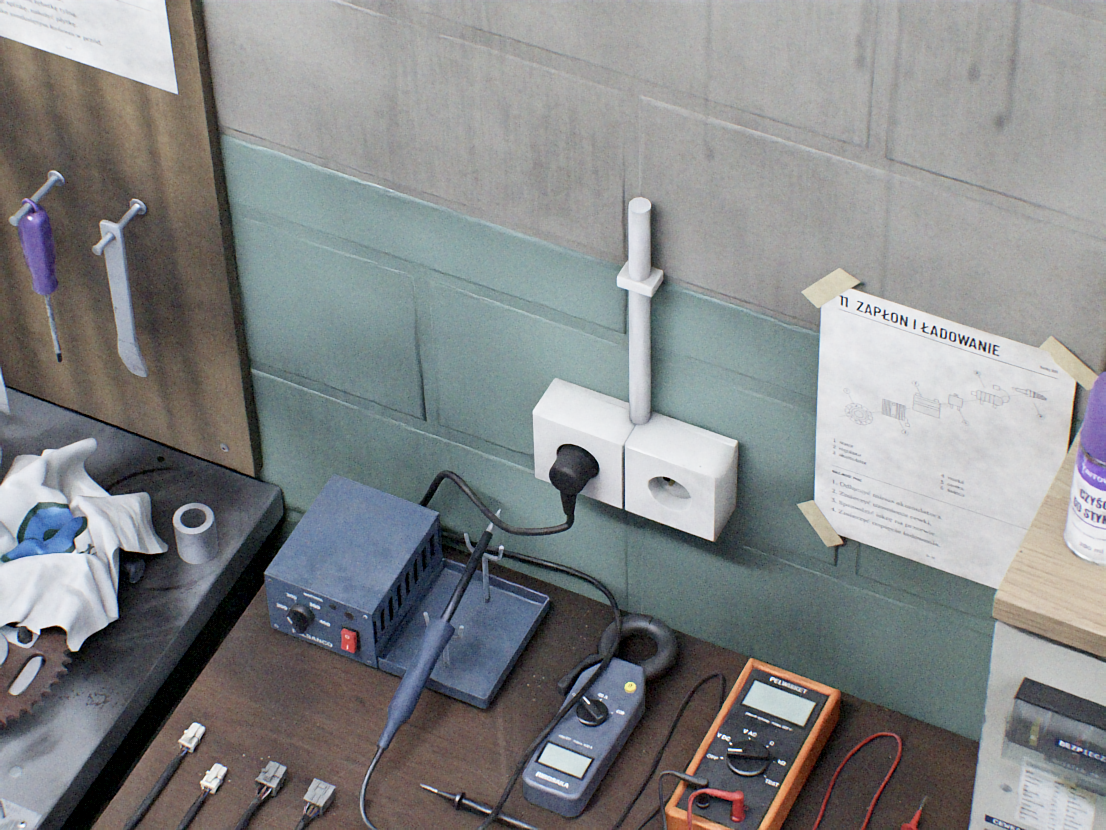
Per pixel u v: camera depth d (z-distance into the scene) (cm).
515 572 298.9
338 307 284.8
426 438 292.3
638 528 287.3
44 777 285.9
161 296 292.7
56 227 292.7
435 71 257.4
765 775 278.0
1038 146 233.1
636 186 256.1
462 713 288.2
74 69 275.5
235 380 296.5
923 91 234.5
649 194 255.7
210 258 285.3
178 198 281.3
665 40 243.1
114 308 288.6
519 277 270.2
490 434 287.4
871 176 242.9
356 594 286.8
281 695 290.1
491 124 258.7
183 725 288.1
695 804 276.2
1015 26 226.2
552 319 272.5
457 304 276.7
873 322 253.3
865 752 284.2
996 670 236.5
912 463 262.8
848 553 276.0
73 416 314.7
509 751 285.3
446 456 292.8
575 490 274.4
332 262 280.8
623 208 258.5
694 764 278.7
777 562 281.3
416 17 254.2
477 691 288.8
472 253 270.9
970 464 259.6
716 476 268.9
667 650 289.2
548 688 289.8
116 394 307.2
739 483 276.1
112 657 294.7
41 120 282.6
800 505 273.3
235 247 285.6
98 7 268.1
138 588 300.1
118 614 298.1
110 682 292.8
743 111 244.5
